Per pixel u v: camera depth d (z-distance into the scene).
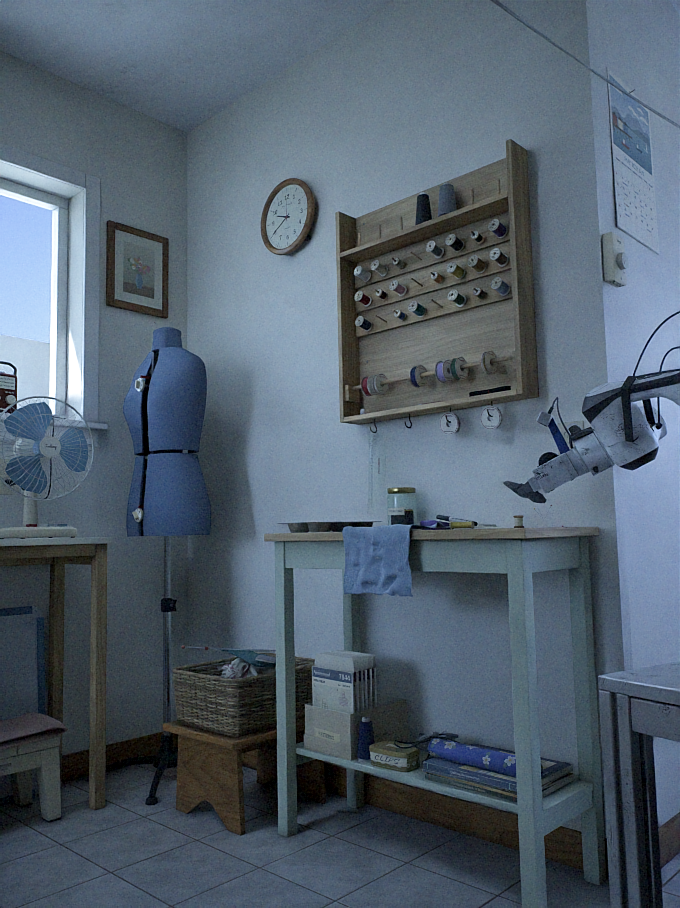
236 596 2.715
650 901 0.825
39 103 2.643
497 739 1.958
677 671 0.878
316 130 2.565
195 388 2.518
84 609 2.608
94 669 2.272
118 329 2.795
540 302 1.944
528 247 1.954
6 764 2.067
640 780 0.828
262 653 2.499
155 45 2.548
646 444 1.494
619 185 1.952
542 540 1.650
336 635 2.369
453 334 2.118
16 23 2.425
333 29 2.486
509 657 1.948
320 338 2.494
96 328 2.714
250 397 2.725
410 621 2.173
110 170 2.827
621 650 1.749
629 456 1.503
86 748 2.571
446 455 2.119
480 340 2.055
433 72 2.230
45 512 2.536
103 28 2.457
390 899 1.653
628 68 2.078
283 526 2.565
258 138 2.778
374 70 2.394
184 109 2.934
